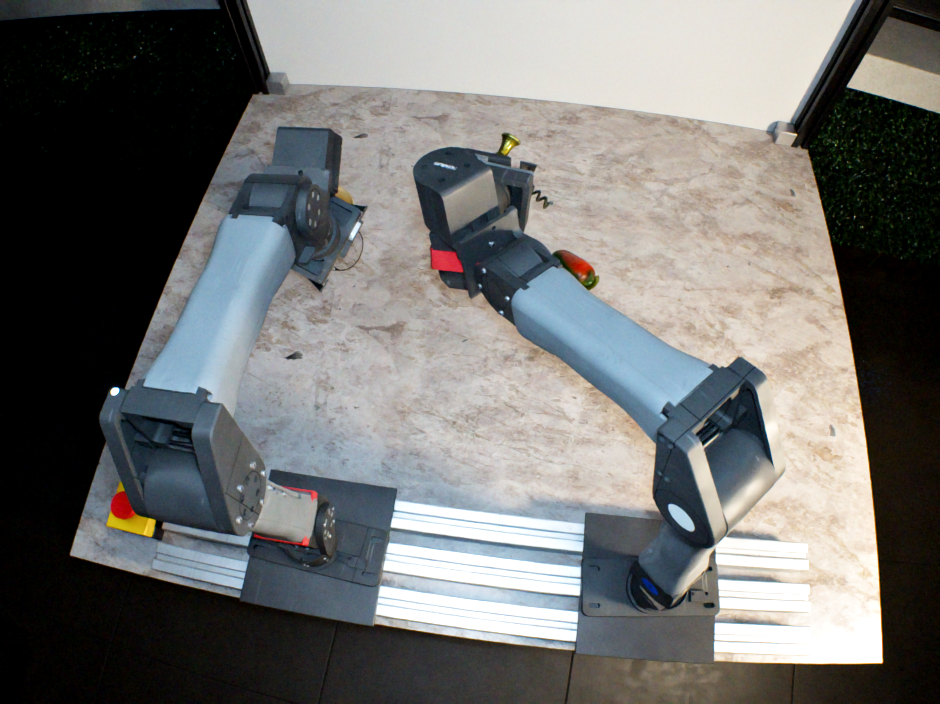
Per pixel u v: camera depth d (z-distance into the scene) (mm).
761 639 699
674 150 1128
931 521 1452
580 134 1147
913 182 1428
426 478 841
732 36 975
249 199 475
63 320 1790
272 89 1205
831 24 902
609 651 690
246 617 1391
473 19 1037
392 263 1009
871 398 1630
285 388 907
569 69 1112
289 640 1367
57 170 2110
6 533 1471
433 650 1358
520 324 494
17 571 1423
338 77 1204
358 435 871
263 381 912
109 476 842
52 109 1831
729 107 1124
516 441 865
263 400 898
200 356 382
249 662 1341
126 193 2033
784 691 1281
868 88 1140
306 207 482
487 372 915
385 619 754
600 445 860
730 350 927
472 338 942
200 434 345
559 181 1089
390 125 1164
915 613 1341
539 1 983
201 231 1051
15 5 1318
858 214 1586
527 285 481
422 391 902
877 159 1394
